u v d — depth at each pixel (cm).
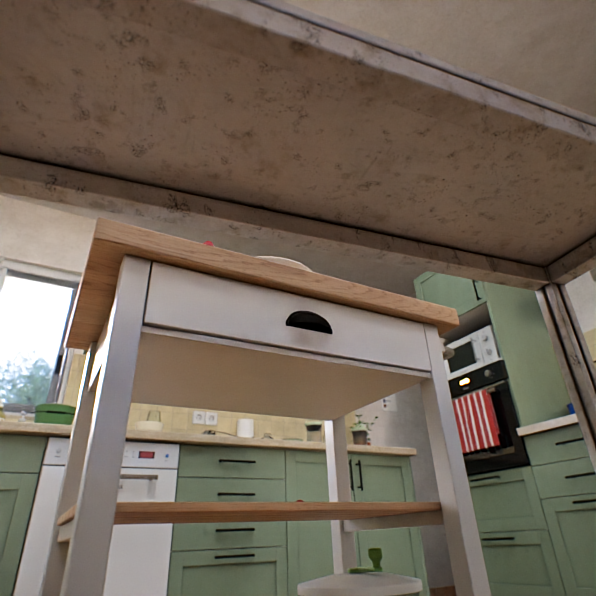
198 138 59.3
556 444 231.8
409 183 68.4
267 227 70.5
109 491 59.8
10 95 52.7
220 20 42.4
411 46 222.5
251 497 236.9
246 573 220.4
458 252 84.0
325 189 68.8
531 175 68.0
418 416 394.9
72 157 61.3
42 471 196.7
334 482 122.6
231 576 216.6
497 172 67.1
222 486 232.3
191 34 43.4
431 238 81.2
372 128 59.0
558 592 220.5
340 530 116.3
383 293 99.7
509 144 62.4
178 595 202.2
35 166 60.9
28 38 47.0
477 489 272.8
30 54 48.5
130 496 208.7
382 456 288.3
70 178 62.0
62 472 200.0
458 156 64.0
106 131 57.7
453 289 323.8
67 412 245.1
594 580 208.8
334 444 126.6
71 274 305.0
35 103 53.7
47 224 309.2
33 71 50.2
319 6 204.2
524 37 220.9
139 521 84.3
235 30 43.3
